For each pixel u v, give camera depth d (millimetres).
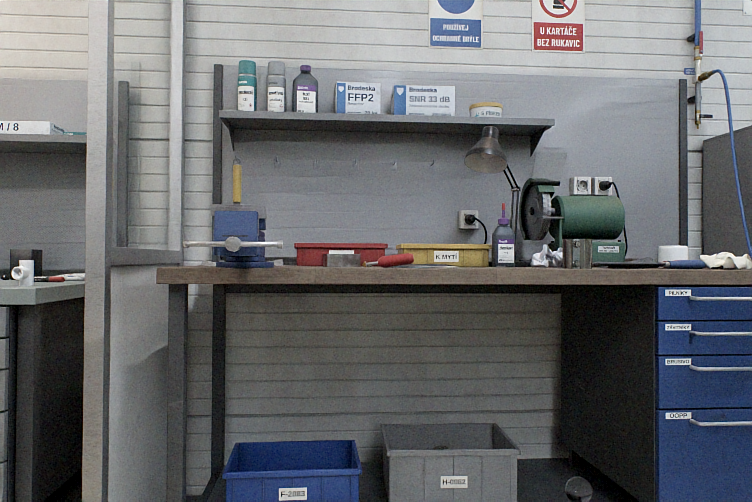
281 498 1761
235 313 2229
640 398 1675
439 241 2265
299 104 2091
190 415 2212
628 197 2329
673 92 2339
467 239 2274
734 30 2409
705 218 2349
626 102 2323
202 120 2229
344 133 2230
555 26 2346
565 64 2348
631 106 2324
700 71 2336
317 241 2215
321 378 2250
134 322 1685
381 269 1532
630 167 2320
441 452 1801
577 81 2308
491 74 2280
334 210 2222
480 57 2321
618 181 2327
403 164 2246
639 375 1681
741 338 1609
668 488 1586
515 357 2313
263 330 2237
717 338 1604
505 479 1817
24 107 2137
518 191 2153
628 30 2372
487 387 2302
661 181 2329
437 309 2290
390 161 2242
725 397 1603
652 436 1613
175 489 1520
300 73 2113
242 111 2019
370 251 1973
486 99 2277
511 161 2281
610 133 2328
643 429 1659
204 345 2216
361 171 2233
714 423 1559
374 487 1962
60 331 1754
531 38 2339
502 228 1973
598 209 2027
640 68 2374
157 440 1930
